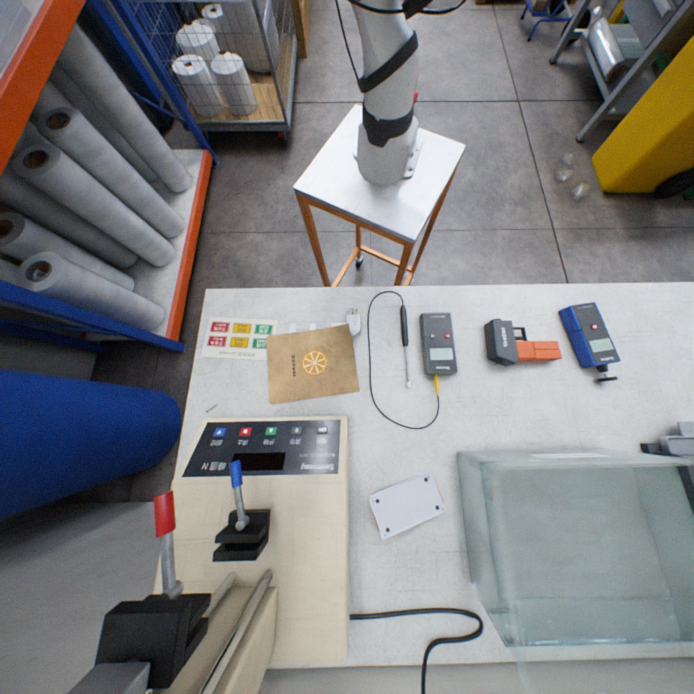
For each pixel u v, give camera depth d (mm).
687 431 476
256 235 1569
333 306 574
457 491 472
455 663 405
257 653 276
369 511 462
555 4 2150
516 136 1812
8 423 630
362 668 409
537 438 498
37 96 751
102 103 1062
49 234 976
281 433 441
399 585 432
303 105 1889
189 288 1467
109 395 946
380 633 414
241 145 1775
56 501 1164
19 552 766
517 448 493
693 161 1437
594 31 1753
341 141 674
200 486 383
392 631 415
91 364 1327
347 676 397
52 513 1054
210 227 1584
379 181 627
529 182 1696
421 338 546
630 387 527
